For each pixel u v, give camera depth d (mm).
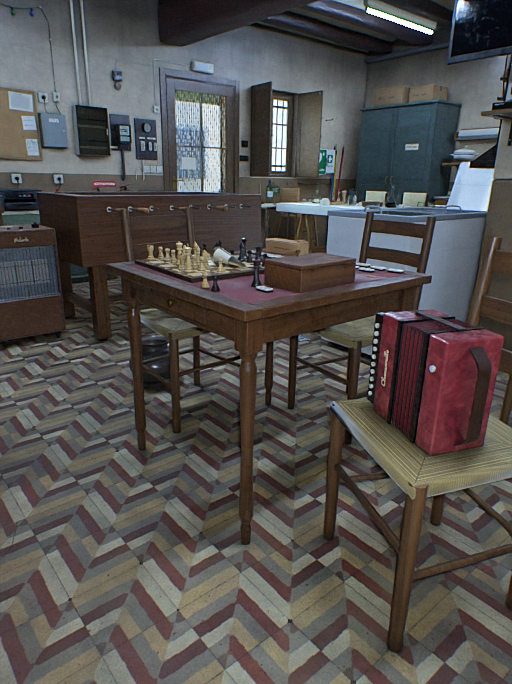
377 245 2717
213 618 1200
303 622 1193
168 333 1928
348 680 1057
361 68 7232
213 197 3430
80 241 2921
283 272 1358
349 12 5474
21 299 2990
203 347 3119
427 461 1061
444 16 5526
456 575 1345
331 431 1358
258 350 1247
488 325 3075
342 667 1085
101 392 2443
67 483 1716
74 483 1716
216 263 1676
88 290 4614
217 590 1282
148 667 1077
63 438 2009
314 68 6672
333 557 1401
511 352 1227
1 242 2837
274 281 1393
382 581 1320
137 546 1429
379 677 1064
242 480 1371
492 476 1042
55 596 1255
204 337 3315
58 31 4612
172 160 5690
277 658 1103
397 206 5392
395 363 1165
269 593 1276
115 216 3015
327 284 1391
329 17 5492
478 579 1332
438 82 6521
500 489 1725
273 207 6200
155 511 1581
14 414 2203
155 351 2476
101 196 2929
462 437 1088
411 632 1173
